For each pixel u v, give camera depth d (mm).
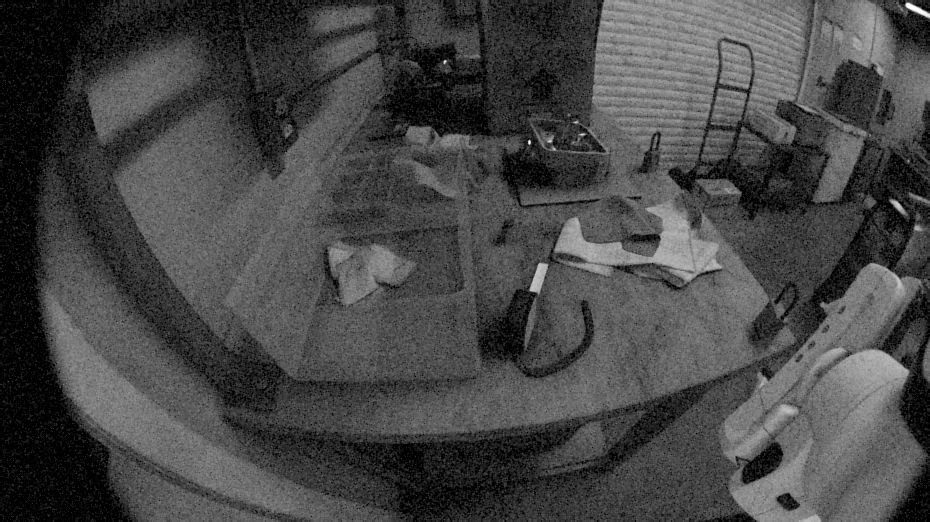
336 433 265
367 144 792
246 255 382
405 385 310
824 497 61
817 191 2066
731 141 2244
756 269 1619
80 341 74
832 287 1243
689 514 732
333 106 729
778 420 147
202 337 221
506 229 465
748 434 163
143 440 112
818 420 97
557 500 848
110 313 125
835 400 92
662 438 985
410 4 1489
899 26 1216
